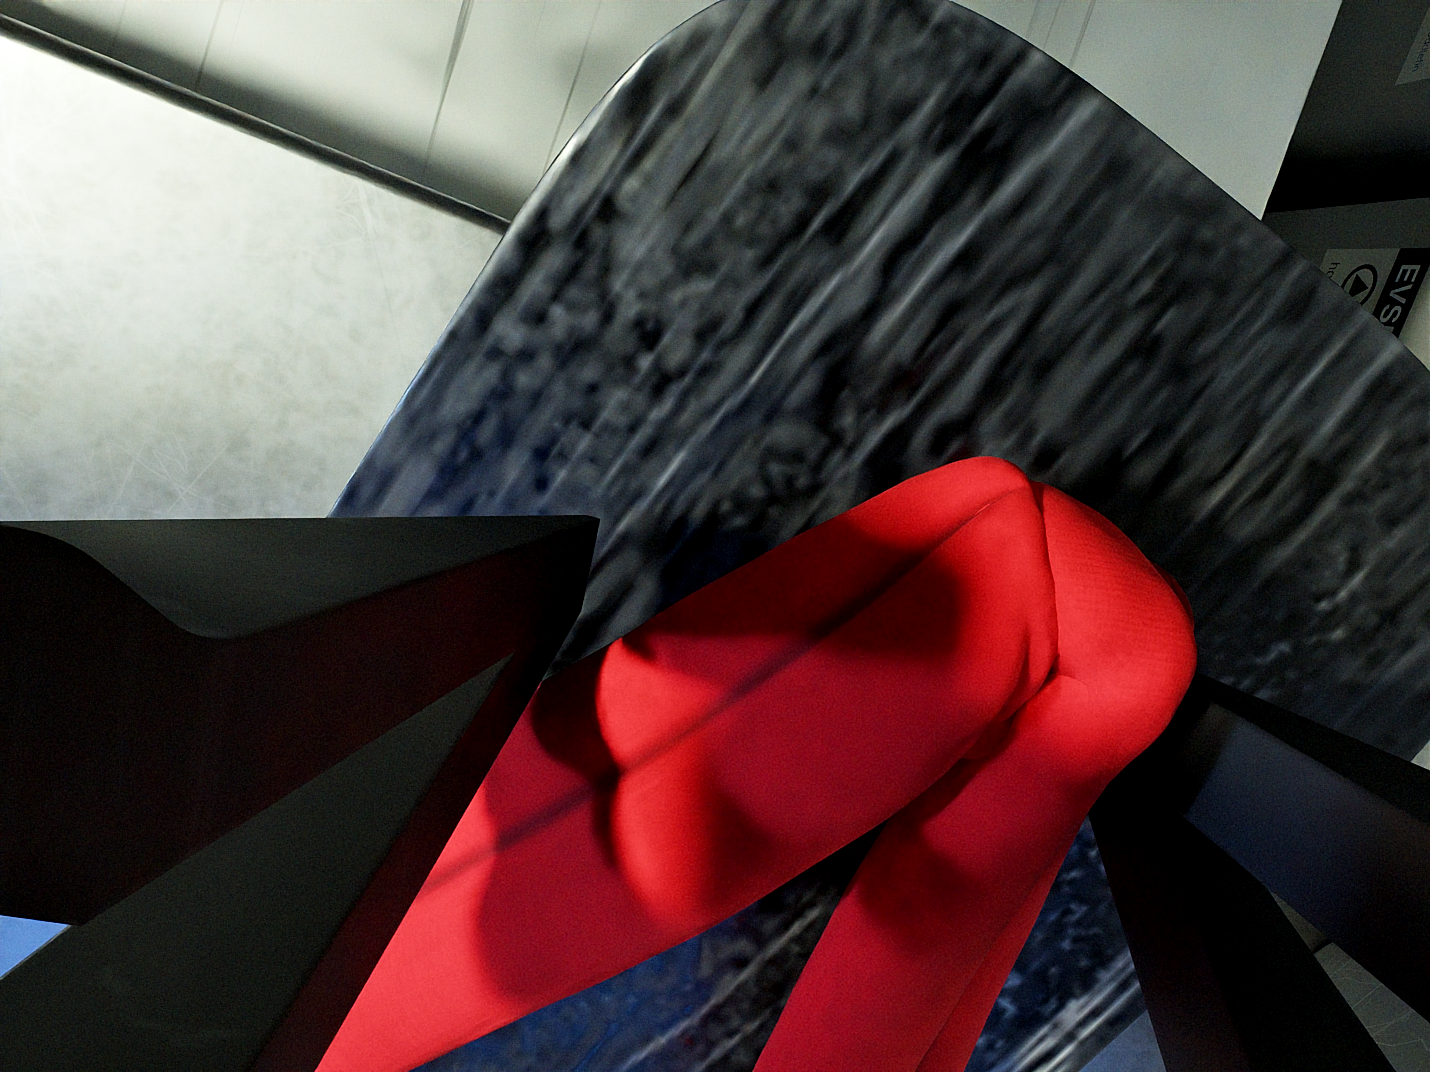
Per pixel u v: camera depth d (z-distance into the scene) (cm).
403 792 6.4
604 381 9.8
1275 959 6.8
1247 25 34.5
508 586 7.0
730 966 11.5
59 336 17.4
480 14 28.2
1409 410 9.4
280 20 27.0
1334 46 104.9
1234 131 35.1
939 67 8.8
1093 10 33.0
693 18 8.9
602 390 9.8
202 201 17.6
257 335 18.2
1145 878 7.6
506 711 7.7
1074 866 10.9
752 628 7.4
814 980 7.8
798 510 10.0
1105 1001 11.3
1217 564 9.9
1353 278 90.4
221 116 17.5
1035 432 9.6
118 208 17.3
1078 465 9.7
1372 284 87.9
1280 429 9.5
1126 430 9.6
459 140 28.7
